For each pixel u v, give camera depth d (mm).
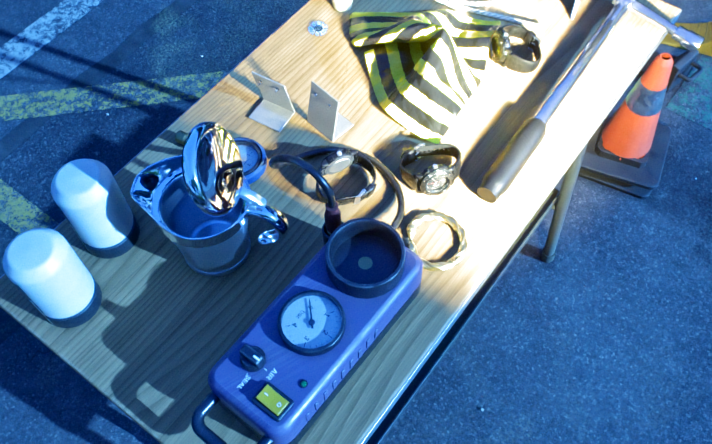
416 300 837
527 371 1578
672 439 1496
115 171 1880
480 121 973
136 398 783
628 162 1787
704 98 1966
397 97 958
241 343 739
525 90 999
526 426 1516
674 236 1746
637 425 1512
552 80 1008
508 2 1090
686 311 1643
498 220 891
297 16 1084
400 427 1520
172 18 2170
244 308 836
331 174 932
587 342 1610
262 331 746
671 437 1498
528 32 1029
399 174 930
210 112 990
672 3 2160
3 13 2197
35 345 1633
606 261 1714
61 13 2190
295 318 749
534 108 982
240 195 760
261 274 859
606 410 1530
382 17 1069
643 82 1625
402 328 820
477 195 911
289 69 1029
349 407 774
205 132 710
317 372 722
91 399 1565
